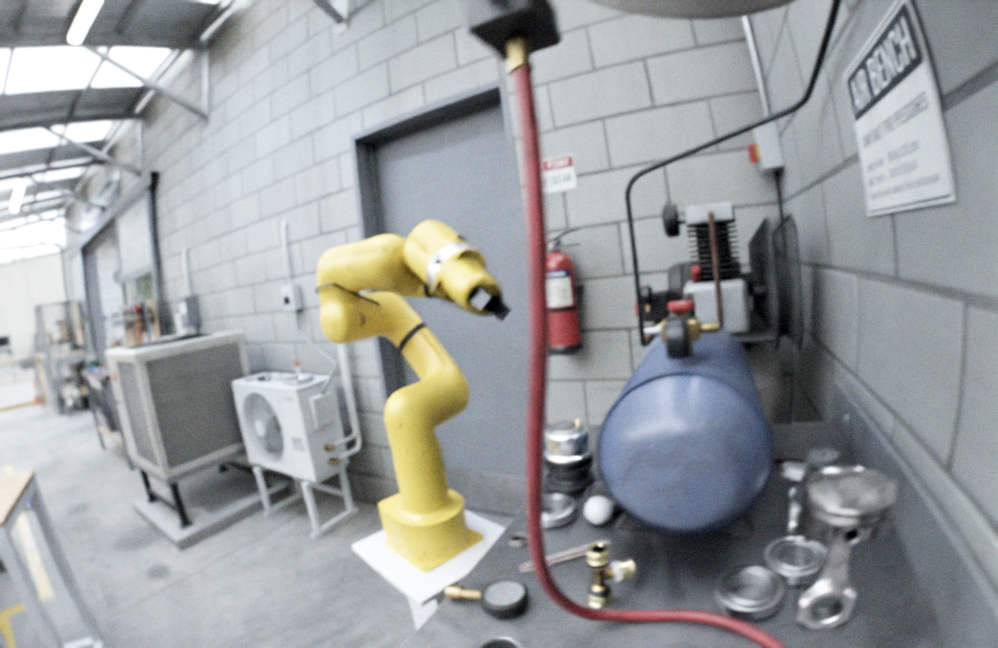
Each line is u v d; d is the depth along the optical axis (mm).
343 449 2233
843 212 686
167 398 2056
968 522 258
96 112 3259
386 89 2013
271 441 2173
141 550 1857
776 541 447
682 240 1476
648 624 394
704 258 1013
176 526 2029
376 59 2023
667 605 416
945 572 255
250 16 2526
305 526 2204
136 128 3686
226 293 2933
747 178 1336
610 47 1492
